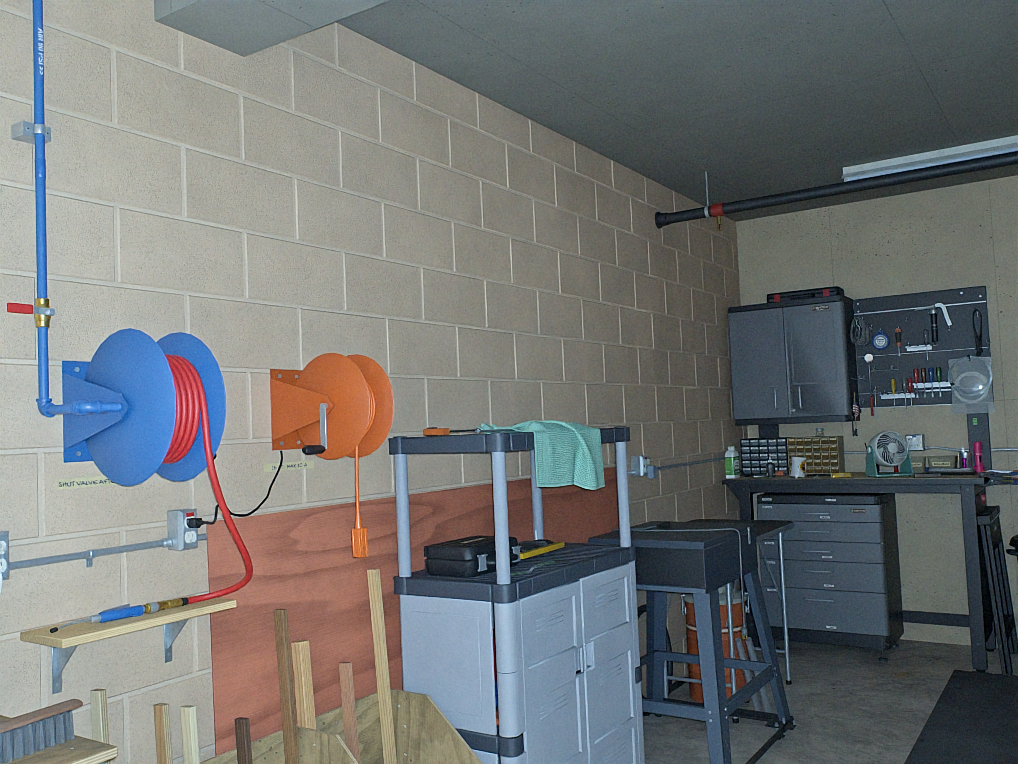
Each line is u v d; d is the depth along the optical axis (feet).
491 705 8.910
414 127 10.807
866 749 12.543
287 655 8.201
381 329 10.070
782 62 11.423
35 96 6.671
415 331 10.574
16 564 6.480
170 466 6.918
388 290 10.213
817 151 15.360
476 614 9.032
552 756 9.374
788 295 18.880
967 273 17.955
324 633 8.900
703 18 10.072
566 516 13.073
